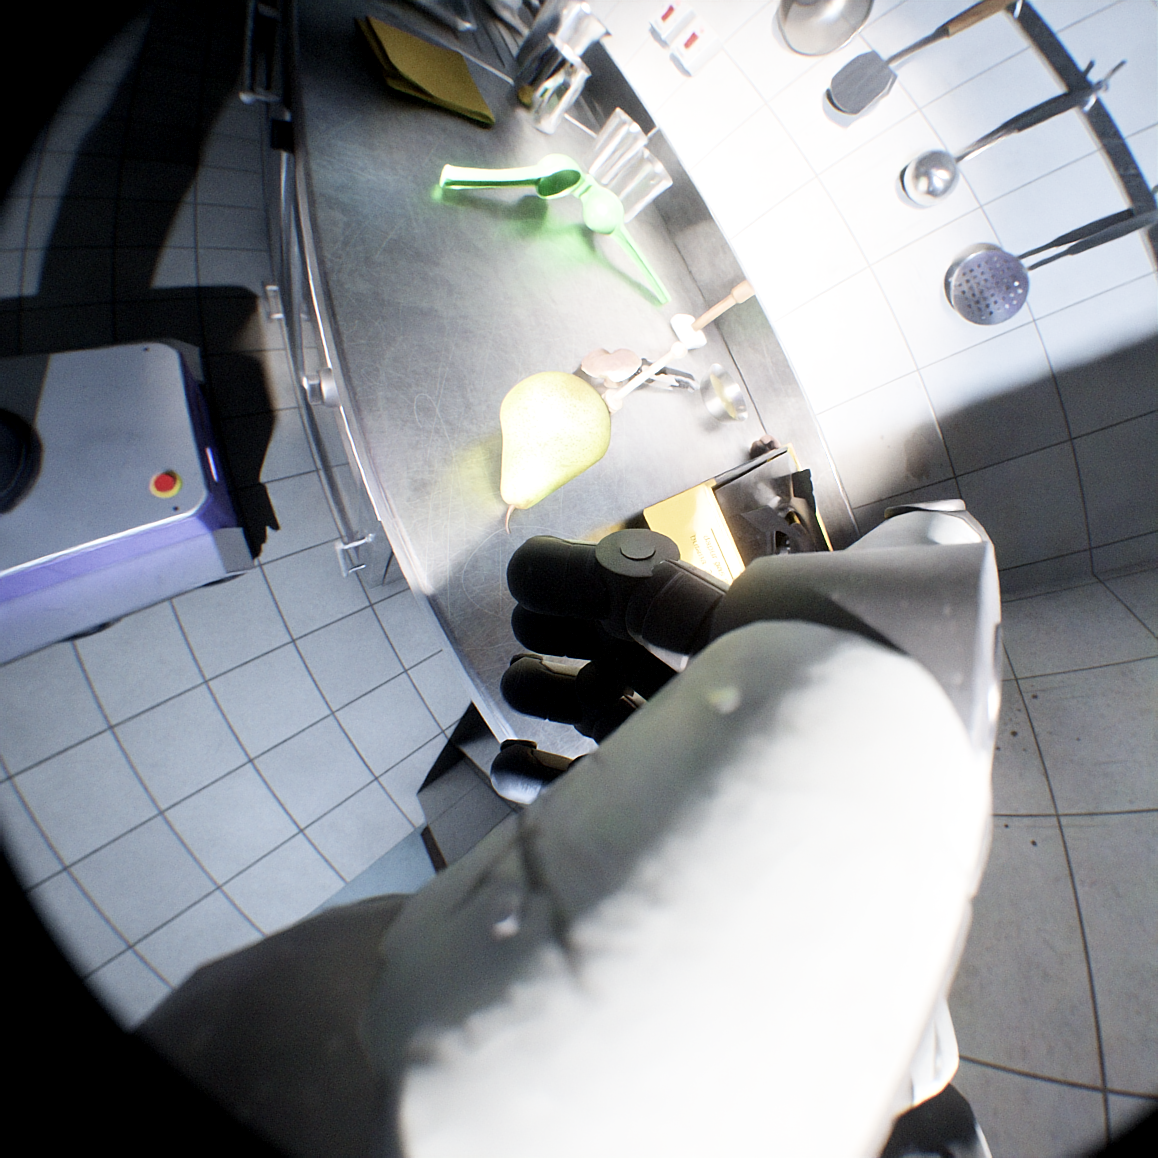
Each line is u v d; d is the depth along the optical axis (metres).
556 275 0.311
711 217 0.552
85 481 0.205
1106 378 0.328
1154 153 0.182
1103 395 0.338
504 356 0.241
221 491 0.418
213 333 0.492
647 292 0.451
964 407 0.464
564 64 0.277
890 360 0.504
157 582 0.310
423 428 0.183
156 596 0.305
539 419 0.182
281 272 0.432
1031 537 0.457
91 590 0.224
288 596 0.571
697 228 0.573
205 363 0.478
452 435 0.197
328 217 0.145
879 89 0.310
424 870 0.583
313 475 0.666
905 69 0.304
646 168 0.379
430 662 0.787
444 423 0.194
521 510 0.223
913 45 0.261
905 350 0.485
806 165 0.447
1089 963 0.091
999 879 0.176
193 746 0.345
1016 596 0.480
